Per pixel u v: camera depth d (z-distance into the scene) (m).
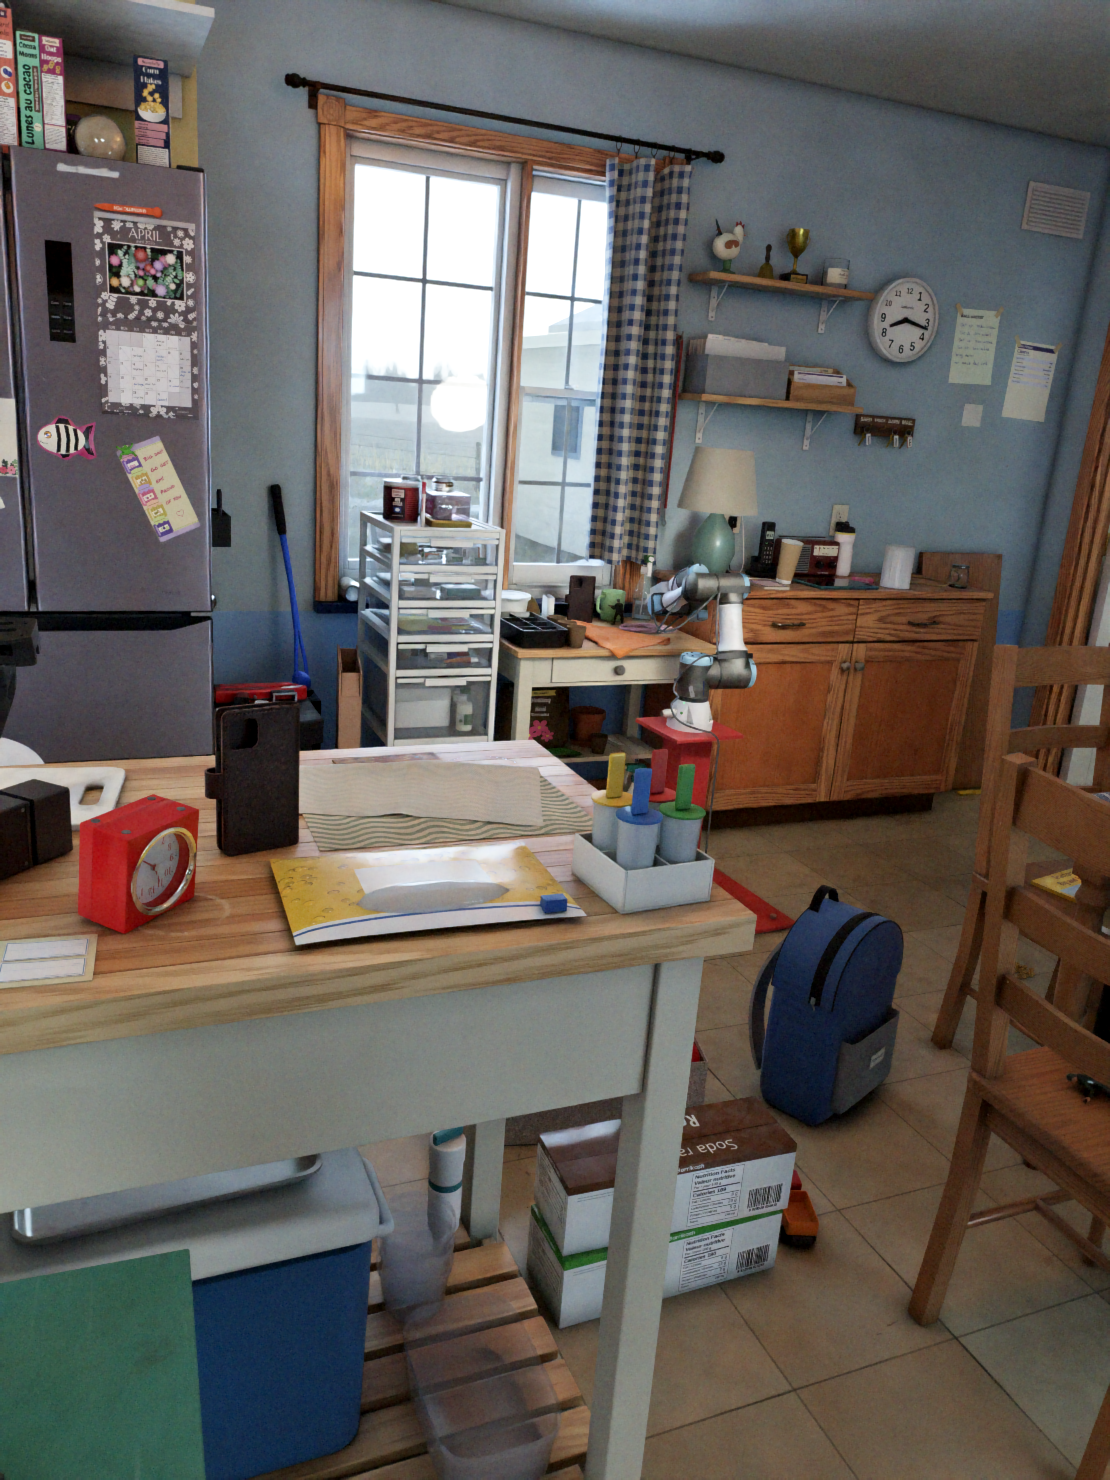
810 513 4.043
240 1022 0.949
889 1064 2.348
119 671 2.629
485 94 3.209
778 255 3.702
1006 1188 2.112
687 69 3.409
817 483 4.017
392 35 3.073
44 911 0.988
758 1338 1.722
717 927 1.071
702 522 3.883
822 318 3.827
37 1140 0.910
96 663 2.604
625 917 1.061
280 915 1.014
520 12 3.124
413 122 3.139
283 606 3.411
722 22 3.086
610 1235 1.237
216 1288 1.208
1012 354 4.181
